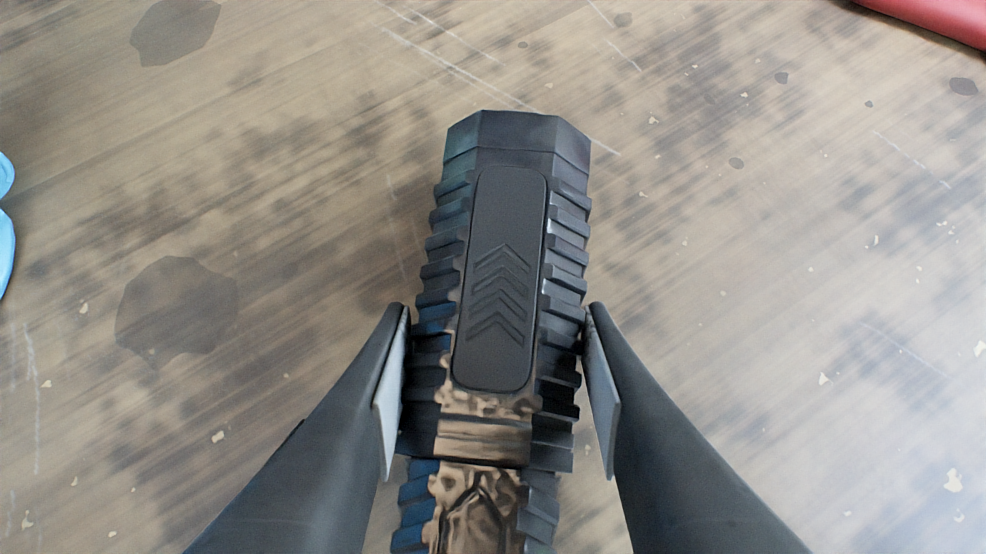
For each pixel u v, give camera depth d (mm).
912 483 125
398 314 113
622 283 141
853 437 128
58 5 173
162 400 132
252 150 155
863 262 142
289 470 72
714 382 133
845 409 130
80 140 157
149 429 130
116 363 135
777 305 139
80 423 131
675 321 138
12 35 170
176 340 137
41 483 126
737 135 155
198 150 155
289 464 73
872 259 143
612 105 159
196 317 139
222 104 160
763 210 147
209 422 131
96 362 136
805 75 162
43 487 126
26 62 166
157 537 122
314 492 69
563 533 122
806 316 138
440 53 166
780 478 125
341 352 136
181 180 152
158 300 141
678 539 64
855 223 146
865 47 165
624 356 98
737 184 150
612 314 138
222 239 146
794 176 151
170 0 174
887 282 140
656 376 133
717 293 140
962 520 122
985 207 147
